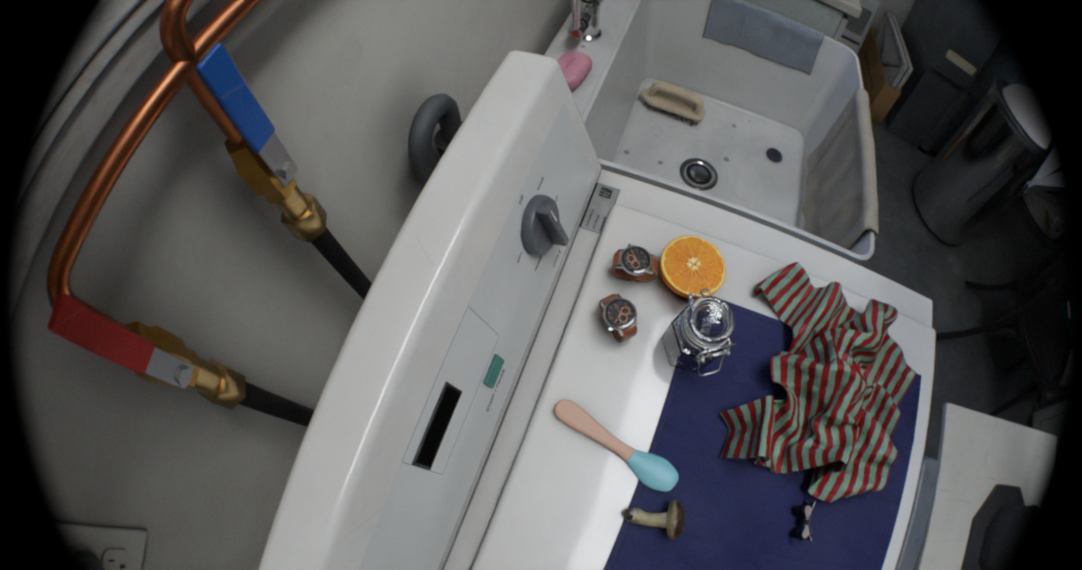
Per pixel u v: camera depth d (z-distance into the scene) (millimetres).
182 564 287
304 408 405
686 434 465
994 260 1538
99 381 195
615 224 552
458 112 490
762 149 1062
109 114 150
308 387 463
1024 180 1024
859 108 727
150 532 248
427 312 365
